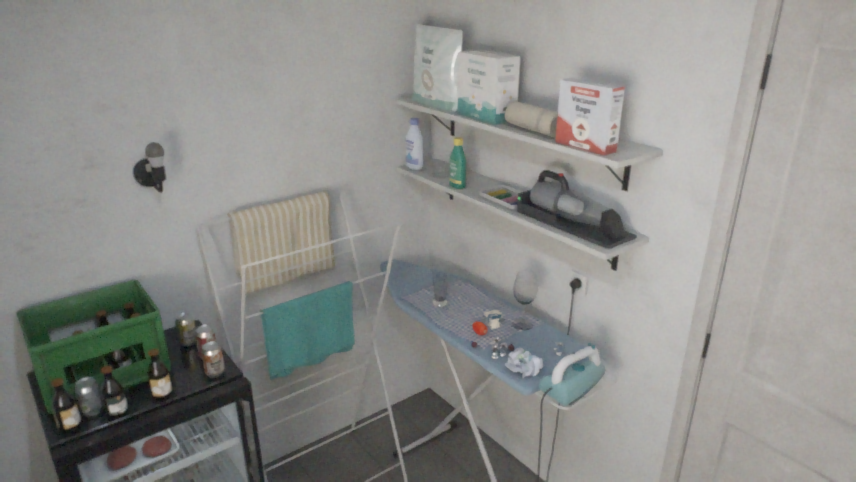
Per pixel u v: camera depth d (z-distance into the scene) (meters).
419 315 2.532
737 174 1.793
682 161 1.933
